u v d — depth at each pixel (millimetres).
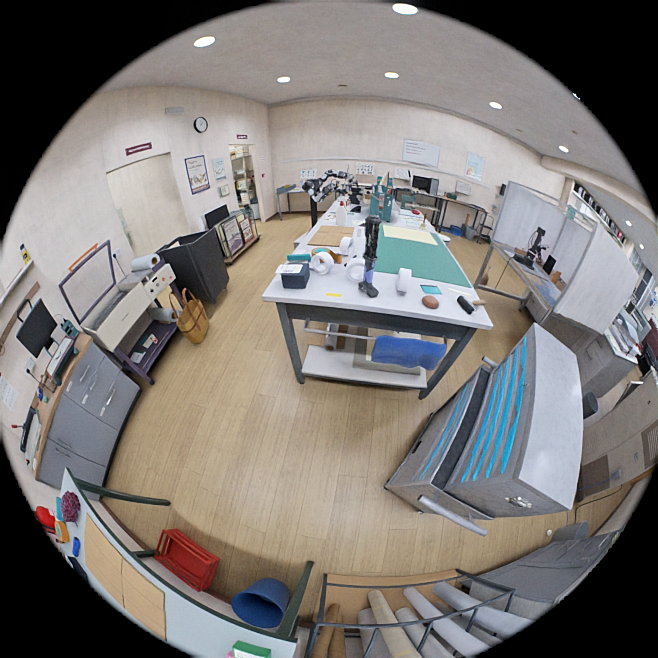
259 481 1097
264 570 670
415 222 1726
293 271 884
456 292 927
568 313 848
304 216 4672
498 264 3307
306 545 825
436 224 4027
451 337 945
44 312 396
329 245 1231
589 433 692
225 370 1670
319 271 994
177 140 1275
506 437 382
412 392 1537
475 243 3998
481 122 1911
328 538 863
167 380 1566
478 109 1406
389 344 908
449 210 4067
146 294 1313
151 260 1345
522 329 2020
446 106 1852
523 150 1944
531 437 278
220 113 1602
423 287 930
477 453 475
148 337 1690
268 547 794
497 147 2273
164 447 1151
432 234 1505
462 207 3887
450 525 839
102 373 948
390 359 988
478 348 1820
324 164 3805
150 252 2739
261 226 4279
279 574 663
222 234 2776
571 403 302
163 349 1818
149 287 1333
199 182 2075
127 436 1128
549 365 396
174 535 693
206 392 1517
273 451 1243
